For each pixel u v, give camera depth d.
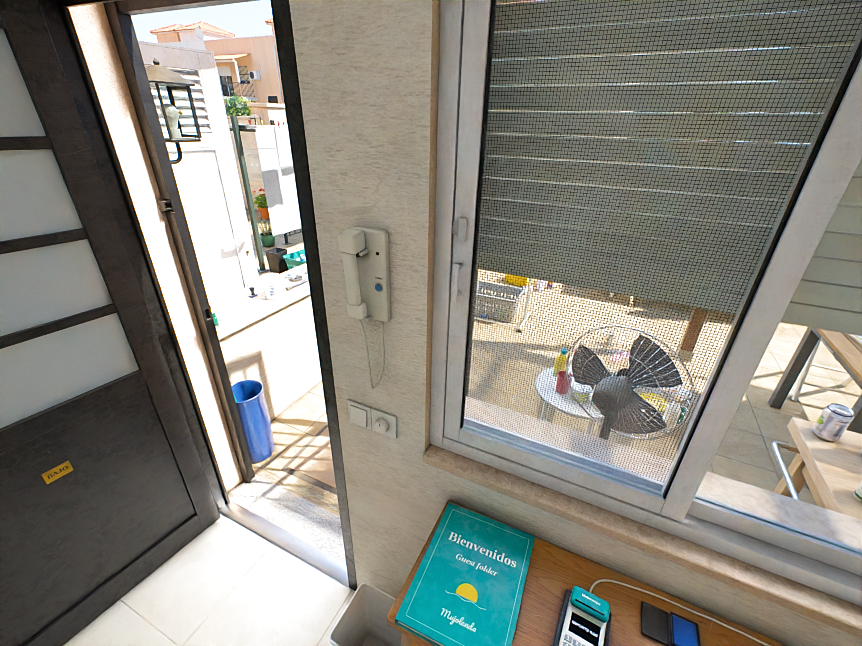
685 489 0.831
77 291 1.234
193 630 1.516
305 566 1.736
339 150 0.822
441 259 0.856
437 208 0.811
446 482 1.109
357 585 1.622
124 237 1.330
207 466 1.849
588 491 0.940
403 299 0.909
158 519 1.663
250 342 2.257
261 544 1.821
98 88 1.221
